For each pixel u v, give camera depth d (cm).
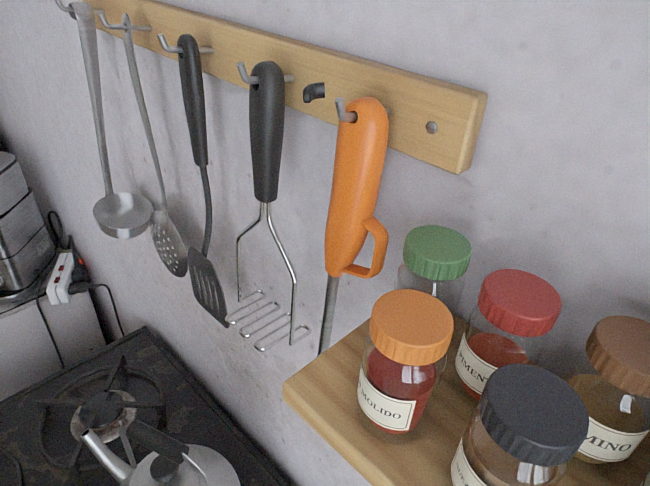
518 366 20.7
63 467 71.4
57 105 87.6
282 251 40.2
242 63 31.7
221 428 79.3
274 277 53.4
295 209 45.1
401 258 37.2
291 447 69.6
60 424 78.5
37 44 82.1
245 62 39.1
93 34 54.4
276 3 36.3
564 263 27.5
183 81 41.3
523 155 26.8
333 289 35.7
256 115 34.5
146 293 93.8
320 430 27.7
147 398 83.5
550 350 30.5
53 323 117.2
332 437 26.9
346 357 31.0
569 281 27.7
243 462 74.6
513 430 18.0
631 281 25.1
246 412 77.9
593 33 22.0
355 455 25.7
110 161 78.3
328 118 34.6
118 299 112.9
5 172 101.4
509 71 25.5
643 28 20.6
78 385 85.1
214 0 41.5
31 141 114.1
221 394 83.9
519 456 18.3
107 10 53.8
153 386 85.7
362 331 33.1
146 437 51.6
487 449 21.1
